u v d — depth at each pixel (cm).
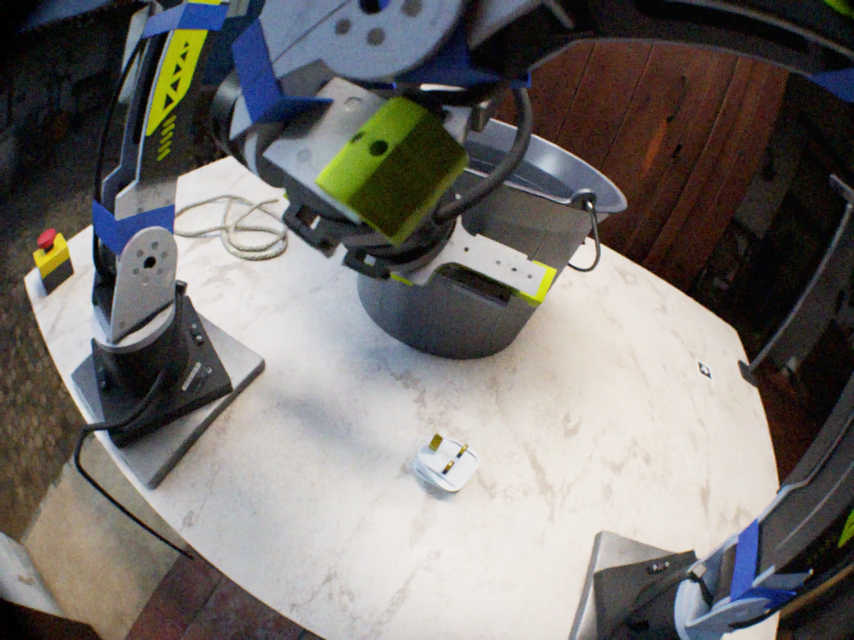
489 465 34.4
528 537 29.5
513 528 29.9
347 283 48.3
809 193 281.0
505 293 22.4
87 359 25.3
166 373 23.6
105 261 20.8
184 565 62.1
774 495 38.8
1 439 40.6
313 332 40.5
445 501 30.5
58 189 151.2
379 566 24.6
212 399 28.8
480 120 19.0
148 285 21.4
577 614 23.6
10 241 95.2
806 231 290.3
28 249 101.9
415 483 31.1
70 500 52.7
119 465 21.5
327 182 10.5
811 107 113.7
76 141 227.6
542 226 30.1
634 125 73.8
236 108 11.3
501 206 28.1
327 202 12.4
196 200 53.9
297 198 13.0
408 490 30.4
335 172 10.5
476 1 6.4
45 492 46.6
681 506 35.1
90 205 149.4
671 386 52.0
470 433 36.7
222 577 65.0
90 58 263.3
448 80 9.6
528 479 34.2
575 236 33.4
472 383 41.7
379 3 7.7
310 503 26.9
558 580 26.6
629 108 71.6
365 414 34.9
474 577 25.7
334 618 20.2
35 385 66.9
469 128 19.9
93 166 187.2
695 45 7.5
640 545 29.0
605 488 35.3
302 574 22.2
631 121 73.5
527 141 16.0
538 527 30.5
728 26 6.1
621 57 63.7
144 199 17.9
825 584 32.6
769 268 329.5
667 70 60.9
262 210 55.9
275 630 59.6
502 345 45.1
